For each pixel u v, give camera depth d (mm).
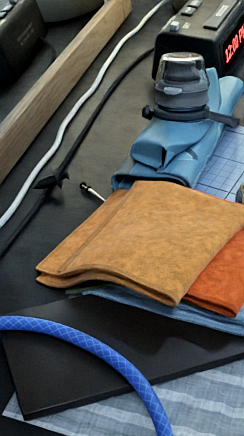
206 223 502
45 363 438
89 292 488
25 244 551
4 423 415
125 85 770
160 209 531
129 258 468
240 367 448
